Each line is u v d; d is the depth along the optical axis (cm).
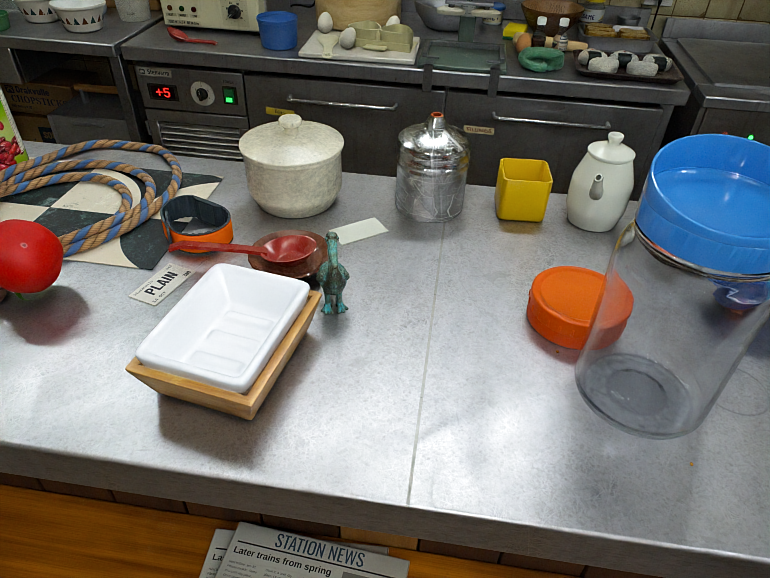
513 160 63.5
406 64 150.2
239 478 37.5
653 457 39.6
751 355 47.7
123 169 67.6
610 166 57.0
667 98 143.5
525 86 146.8
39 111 214.4
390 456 39.1
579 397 43.6
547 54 146.7
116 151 72.7
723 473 38.8
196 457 38.5
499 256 57.5
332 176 60.3
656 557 35.6
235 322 45.5
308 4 195.0
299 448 39.3
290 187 58.4
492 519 35.9
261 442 39.6
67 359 45.0
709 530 35.6
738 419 42.4
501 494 37.1
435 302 51.7
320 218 62.0
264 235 59.1
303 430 40.5
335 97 159.2
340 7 167.5
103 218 60.4
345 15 168.5
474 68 146.4
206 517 69.0
